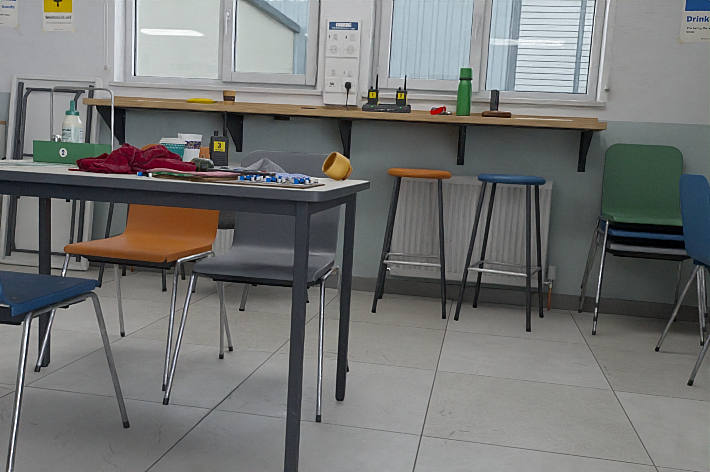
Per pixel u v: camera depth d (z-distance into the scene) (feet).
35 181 5.595
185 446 6.368
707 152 12.487
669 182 12.408
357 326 11.068
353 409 7.503
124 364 8.574
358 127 13.565
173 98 14.183
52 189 5.739
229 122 13.366
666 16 12.362
